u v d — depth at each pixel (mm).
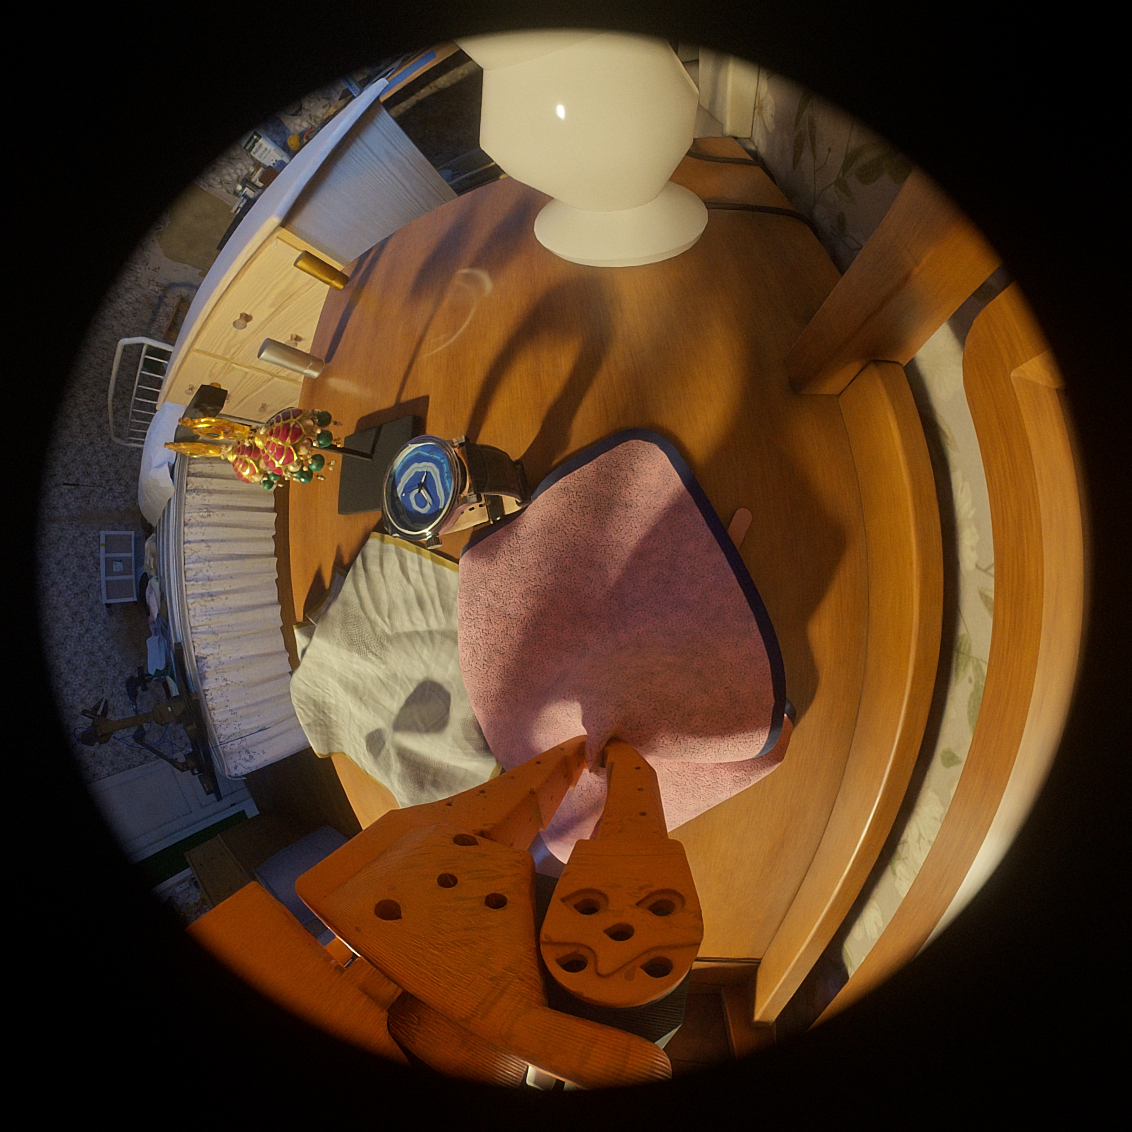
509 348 177
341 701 224
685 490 149
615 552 156
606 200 110
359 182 296
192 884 781
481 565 164
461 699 164
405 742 180
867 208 74
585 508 159
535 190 170
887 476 95
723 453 146
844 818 104
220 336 415
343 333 228
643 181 92
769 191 115
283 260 292
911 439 79
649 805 65
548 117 54
